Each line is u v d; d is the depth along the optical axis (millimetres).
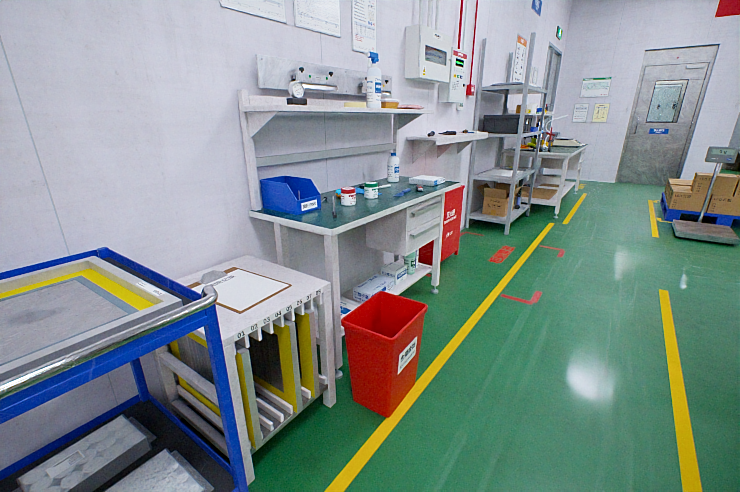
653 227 3824
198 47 1243
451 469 1200
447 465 1214
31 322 734
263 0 1402
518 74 4354
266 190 1522
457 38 2844
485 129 3440
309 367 1307
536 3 4386
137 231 1199
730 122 5380
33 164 956
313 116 1747
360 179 2160
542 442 1299
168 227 1280
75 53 982
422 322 1458
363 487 1142
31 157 951
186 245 1348
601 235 3570
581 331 1971
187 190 1310
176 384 1428
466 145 3219
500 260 2950
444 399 1498
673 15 5410
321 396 1515
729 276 2648
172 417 1174
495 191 3639
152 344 678
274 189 1490
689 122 5714
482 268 2795
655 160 6093
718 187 3755
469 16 2943
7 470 996
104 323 730
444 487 1142
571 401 1486
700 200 3863
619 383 1586
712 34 5233
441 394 1525
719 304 2253
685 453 1255
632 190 5755
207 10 1244
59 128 985
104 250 1067
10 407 524
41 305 801
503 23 3611
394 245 1953
